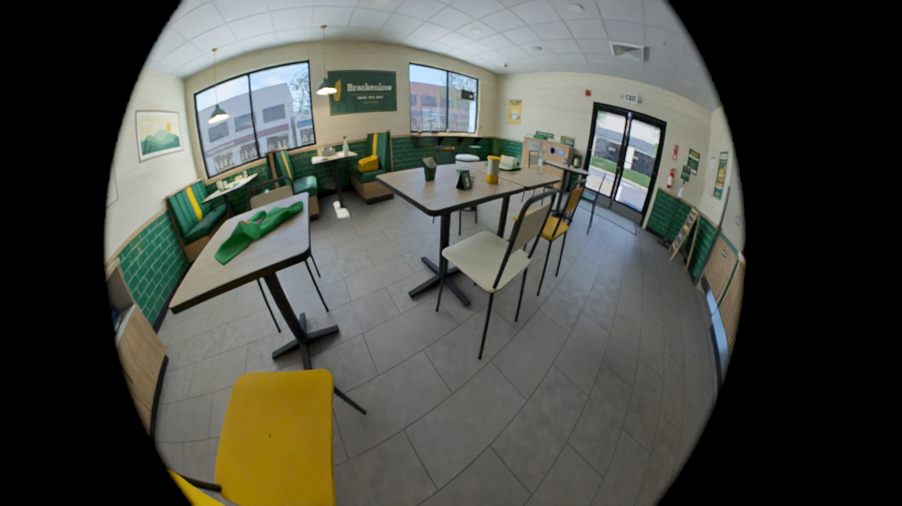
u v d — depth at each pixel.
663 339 0.741
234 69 1.578
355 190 3.687
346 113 3.132
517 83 4.263
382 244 2.018
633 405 0.527
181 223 1.267
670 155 1.595
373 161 2.902
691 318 0.713
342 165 3.510
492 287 0.804
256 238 0.570
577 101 3.094
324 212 2.830
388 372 0.939
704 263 0.827
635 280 1.358
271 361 0.882
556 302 1.290
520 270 0.894
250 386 0.395
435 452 0.620
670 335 0.730
